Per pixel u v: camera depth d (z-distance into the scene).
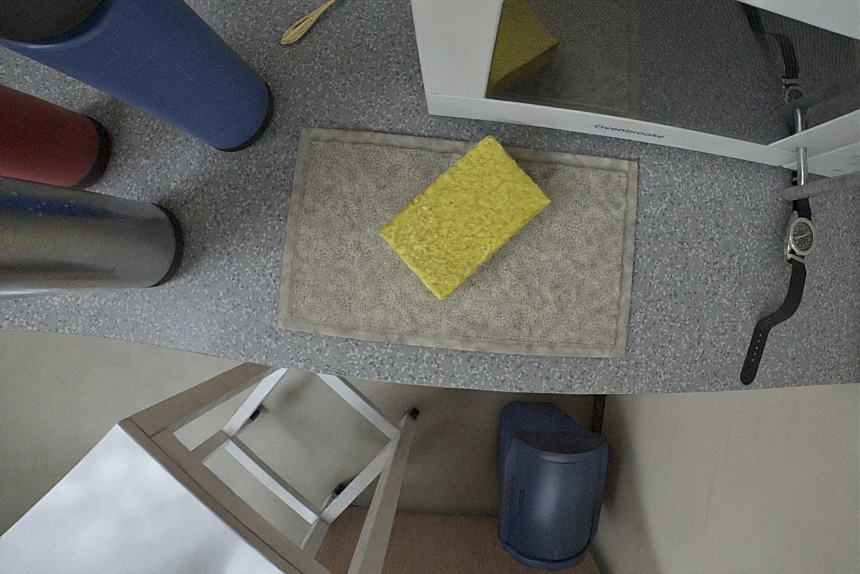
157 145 0.340
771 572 0.468
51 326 0.315
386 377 0.347
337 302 0.345
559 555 0.794
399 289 0.351
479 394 1.236
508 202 0.325
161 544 0.384
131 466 0.388
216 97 0.264
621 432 1.045
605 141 0.385
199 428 1.128
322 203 0.350
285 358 0.339
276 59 0.360
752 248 0.393
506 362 0.359
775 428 0.516
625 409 1.045
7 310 0.312
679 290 0.381
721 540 0.573
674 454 0.772
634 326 0.373
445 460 1.206
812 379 0.390
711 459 0.649
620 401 1.085
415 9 0.197
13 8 0.139
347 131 0.358
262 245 0.345
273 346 0.338
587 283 0.368
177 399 0.491
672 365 0.374
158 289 0.330
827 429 0.429
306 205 0.349
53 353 1.094
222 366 1.156
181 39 0.208
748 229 0.394
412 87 0.371
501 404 1.240
